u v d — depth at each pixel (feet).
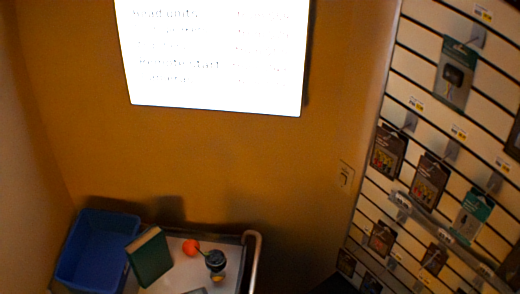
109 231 5.418
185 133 4.612
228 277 4.998
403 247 4.140
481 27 2.402
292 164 4.734
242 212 5.413
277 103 3.965
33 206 4.796
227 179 5.027
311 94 4.074
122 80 4.214
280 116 4.302
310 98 4.107
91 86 4.308
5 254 4.156
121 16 3.493
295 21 3.373
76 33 3.857
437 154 3.248
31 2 3.594
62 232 5.577
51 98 4.486
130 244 4.402
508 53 2.307
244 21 3.428
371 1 3.213
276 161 4.732
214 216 5.544
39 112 4.662
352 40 3.595
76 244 4.988
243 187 5.088
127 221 5.234
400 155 3.242
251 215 5.432
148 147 4.829
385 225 3.817
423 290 4.044
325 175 4.789
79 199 5.736
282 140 4.515
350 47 3.654
